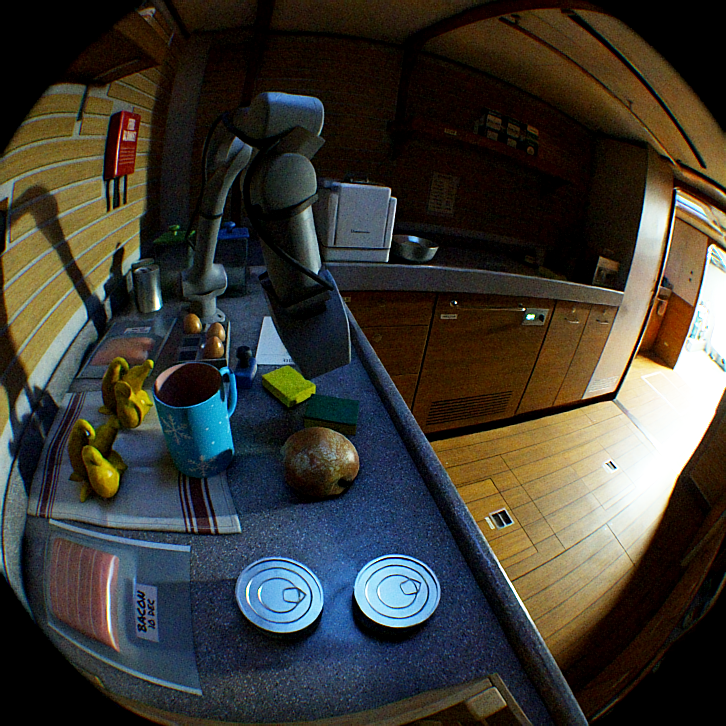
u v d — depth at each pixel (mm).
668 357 3339
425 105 1347
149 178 947
